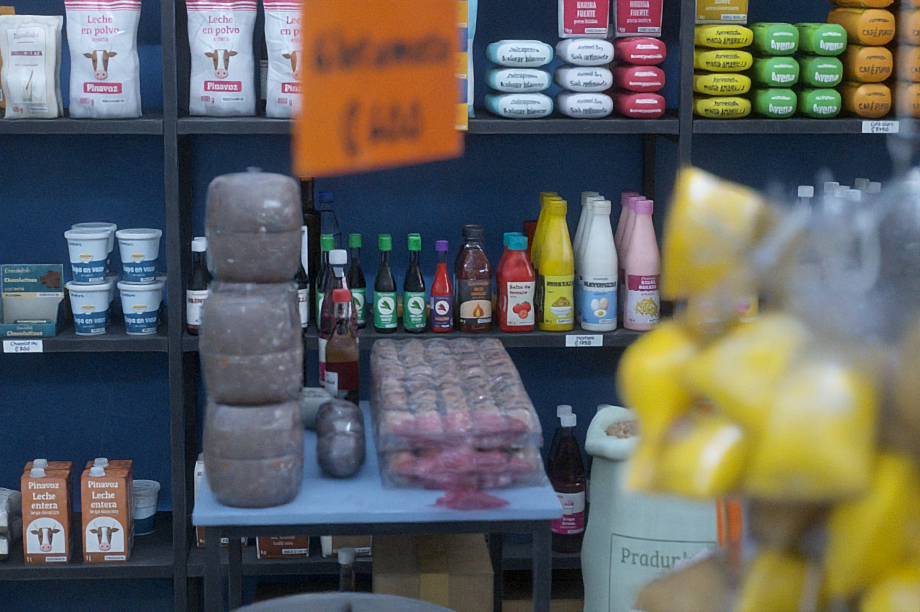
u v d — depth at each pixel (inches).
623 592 123.76
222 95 139.73
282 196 106.95
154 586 159.24
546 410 159.38
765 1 154.68
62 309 142.77
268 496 102.81
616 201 156.64
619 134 155.65
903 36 141.91
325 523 103.17
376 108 44.17
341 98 42.82
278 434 102.46
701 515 121.64
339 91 42.72
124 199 153.14
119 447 156.82
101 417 156.23
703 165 156.72
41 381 155.26
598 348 158.79
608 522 124.22
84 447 156.57
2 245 152.97
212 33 139.33
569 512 144.91
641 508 122.62
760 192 157.55
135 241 138.53
